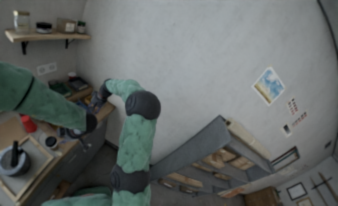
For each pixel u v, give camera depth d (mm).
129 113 217
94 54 649
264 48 420
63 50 520
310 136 612
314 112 477
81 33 488
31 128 305
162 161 1194
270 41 385
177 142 1008
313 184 748
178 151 989
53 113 135
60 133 246
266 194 1389
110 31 540
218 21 418
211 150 589
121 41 573
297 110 535
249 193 1851
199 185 1061
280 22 302
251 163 836
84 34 515
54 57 477
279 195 1329
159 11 444
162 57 596
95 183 887
